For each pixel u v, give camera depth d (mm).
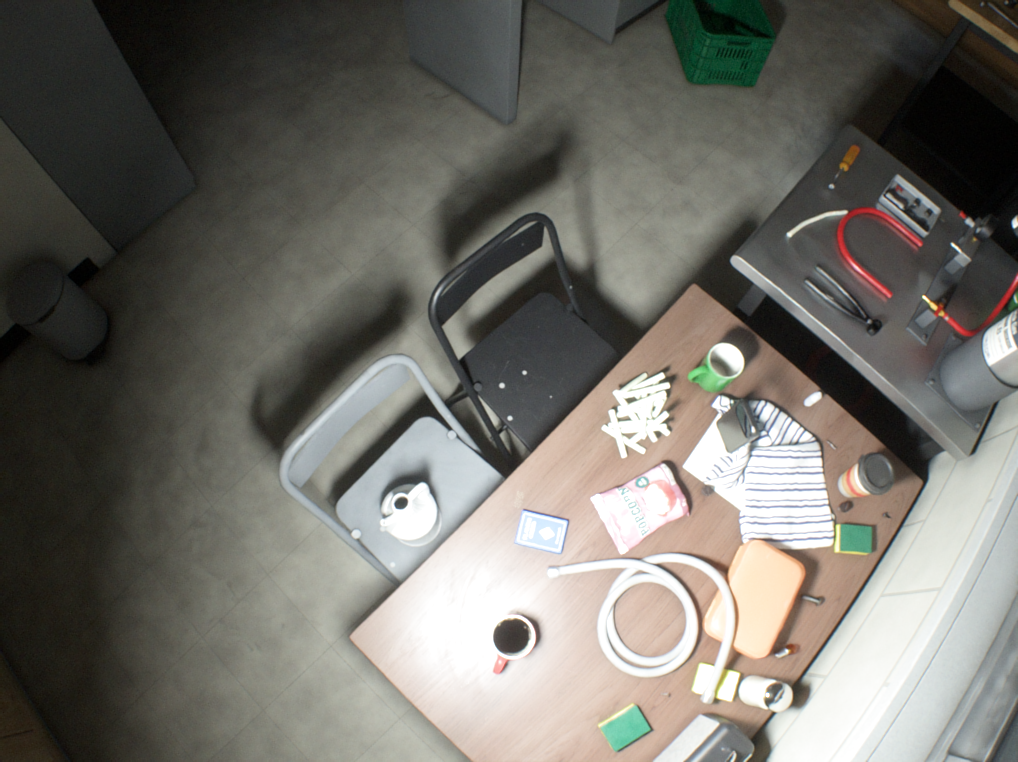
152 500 1954
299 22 2863
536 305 1741
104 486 1966
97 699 1685
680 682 1105
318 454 1358
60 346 2004
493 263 1521
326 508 1963
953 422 1154
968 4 1760
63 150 1826
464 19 2240
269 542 1916
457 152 2521
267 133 2566
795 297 1260
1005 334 991
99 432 2040
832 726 889
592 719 1080
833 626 1140
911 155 2605
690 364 1360
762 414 1297
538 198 2435
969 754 704
